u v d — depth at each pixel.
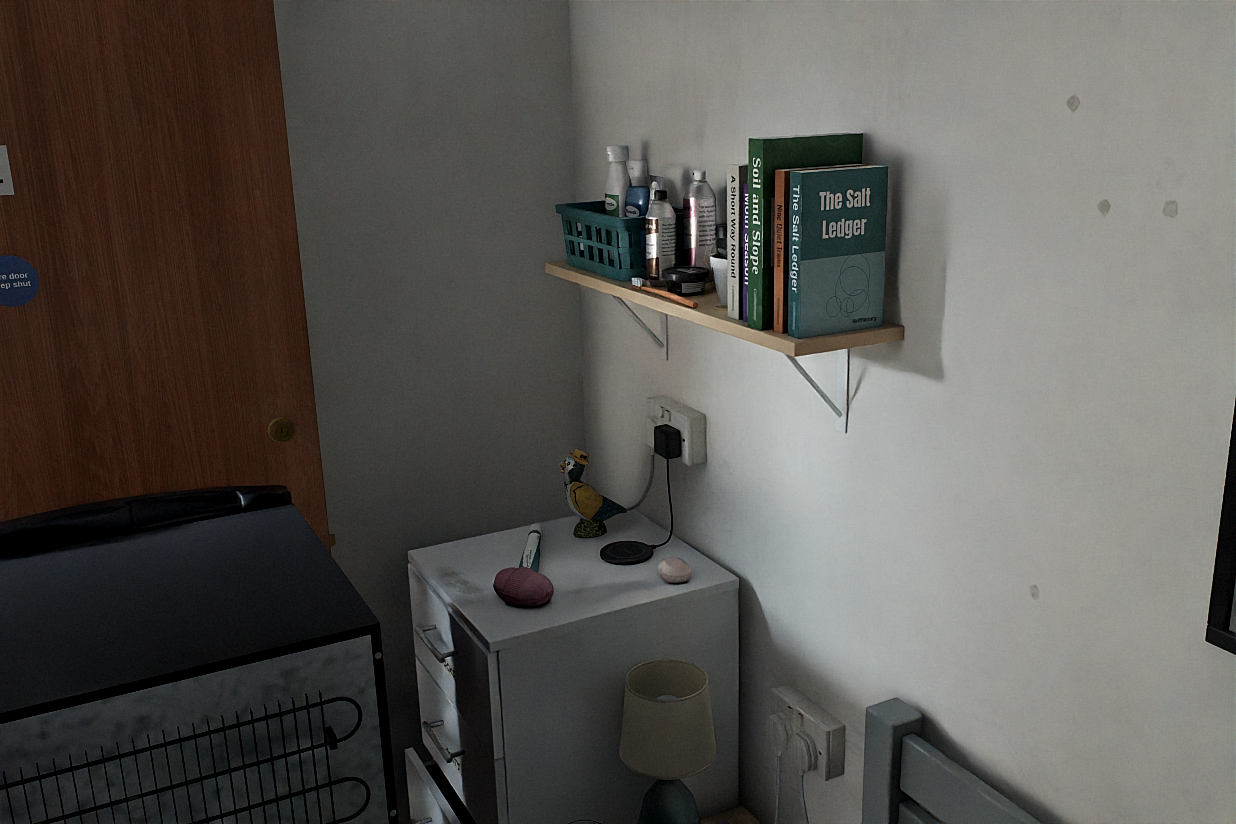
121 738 1.235
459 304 2.209
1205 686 1.156
